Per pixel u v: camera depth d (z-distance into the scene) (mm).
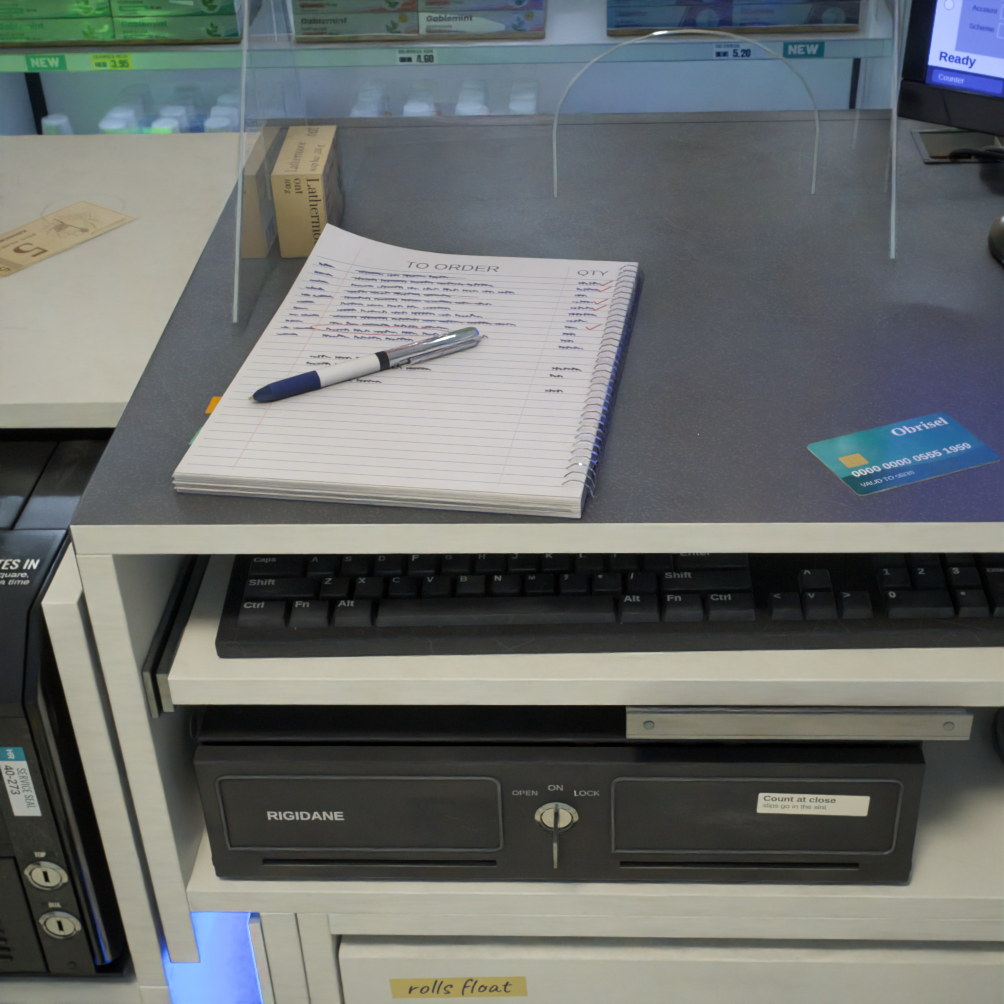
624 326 951
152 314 1070
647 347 948
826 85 2795
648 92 2814
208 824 932
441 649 875
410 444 838
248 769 906
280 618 879
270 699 874
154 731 895
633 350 945
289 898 960
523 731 913
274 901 962
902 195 1123
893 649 871
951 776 1021
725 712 844
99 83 2842
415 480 809
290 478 814
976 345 938
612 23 2477
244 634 878
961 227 1076
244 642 874
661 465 839
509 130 1252
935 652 868
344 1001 1028
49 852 913
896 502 803
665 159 1192
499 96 2828
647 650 873
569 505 794
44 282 1116
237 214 1131
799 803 904
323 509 814
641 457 846
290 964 994
